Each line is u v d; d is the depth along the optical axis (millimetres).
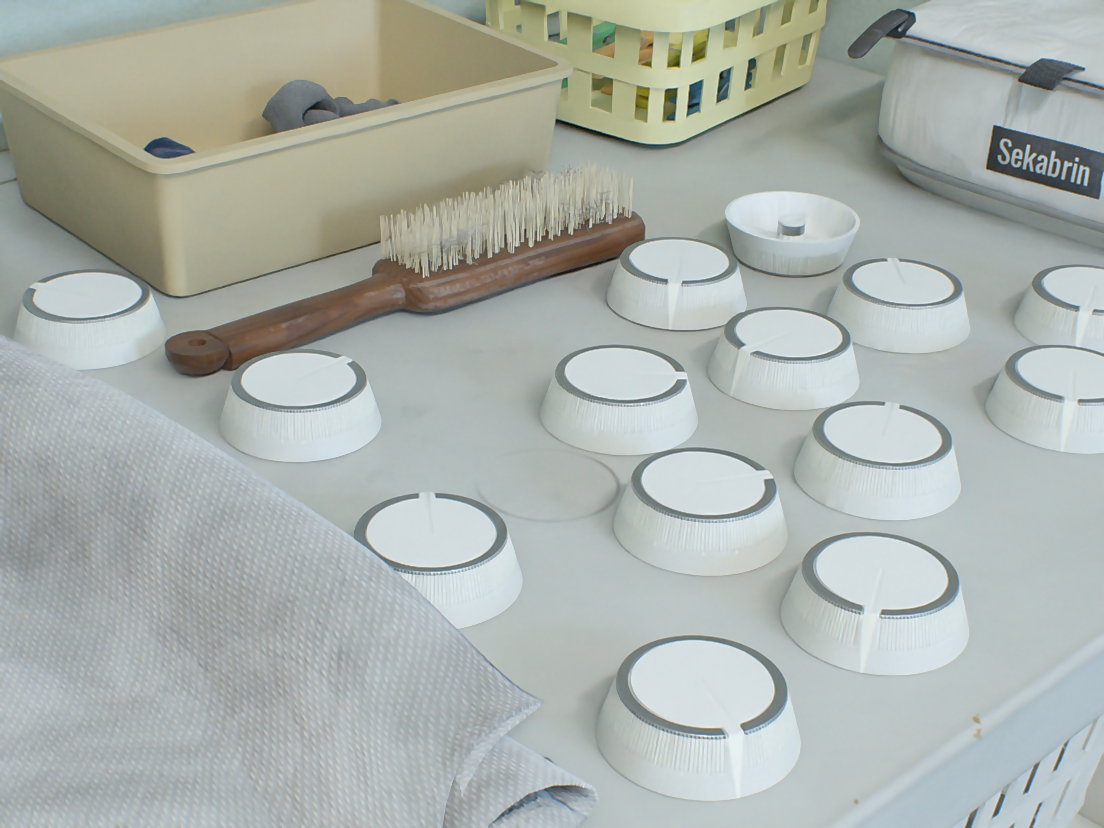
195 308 883
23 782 563
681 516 701
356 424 774
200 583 621
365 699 577
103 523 647
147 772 569
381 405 808
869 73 1204
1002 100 974
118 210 894
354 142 910
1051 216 974
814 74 1199
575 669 651
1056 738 677
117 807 554
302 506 642
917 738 625
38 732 584
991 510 751
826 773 608
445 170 956
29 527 658
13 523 661
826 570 672
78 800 556
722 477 725
